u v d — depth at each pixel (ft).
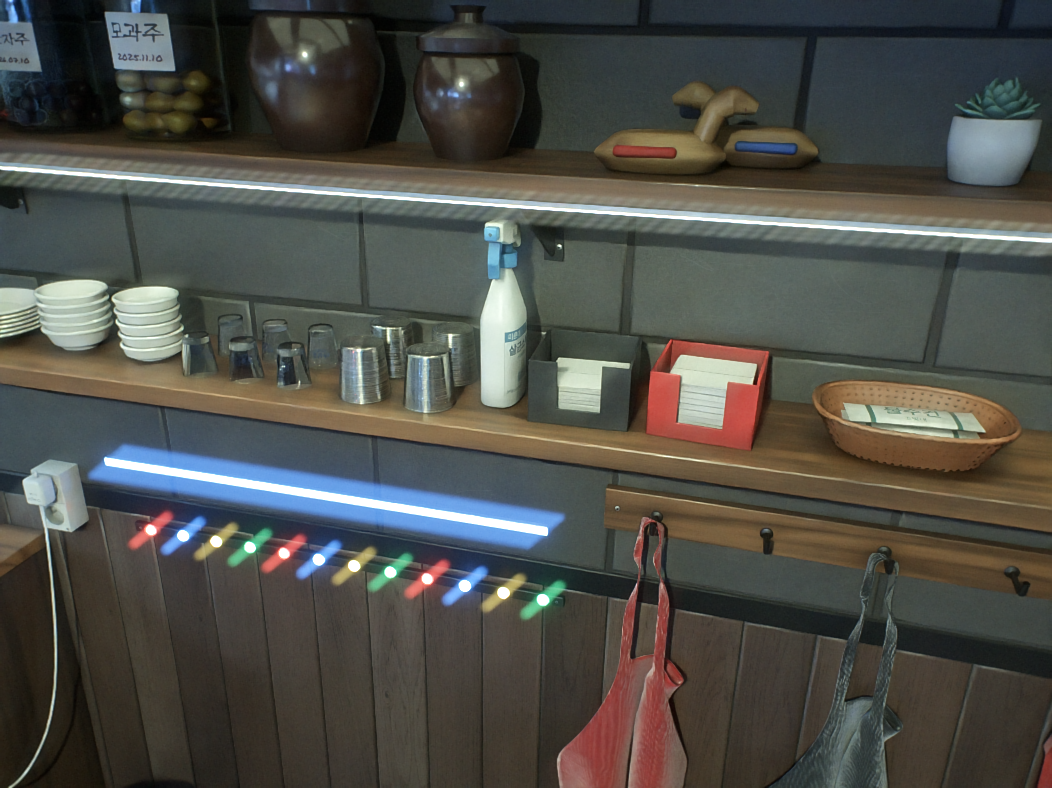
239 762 5.859
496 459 4.419
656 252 3.794
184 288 4.543
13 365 4.106
